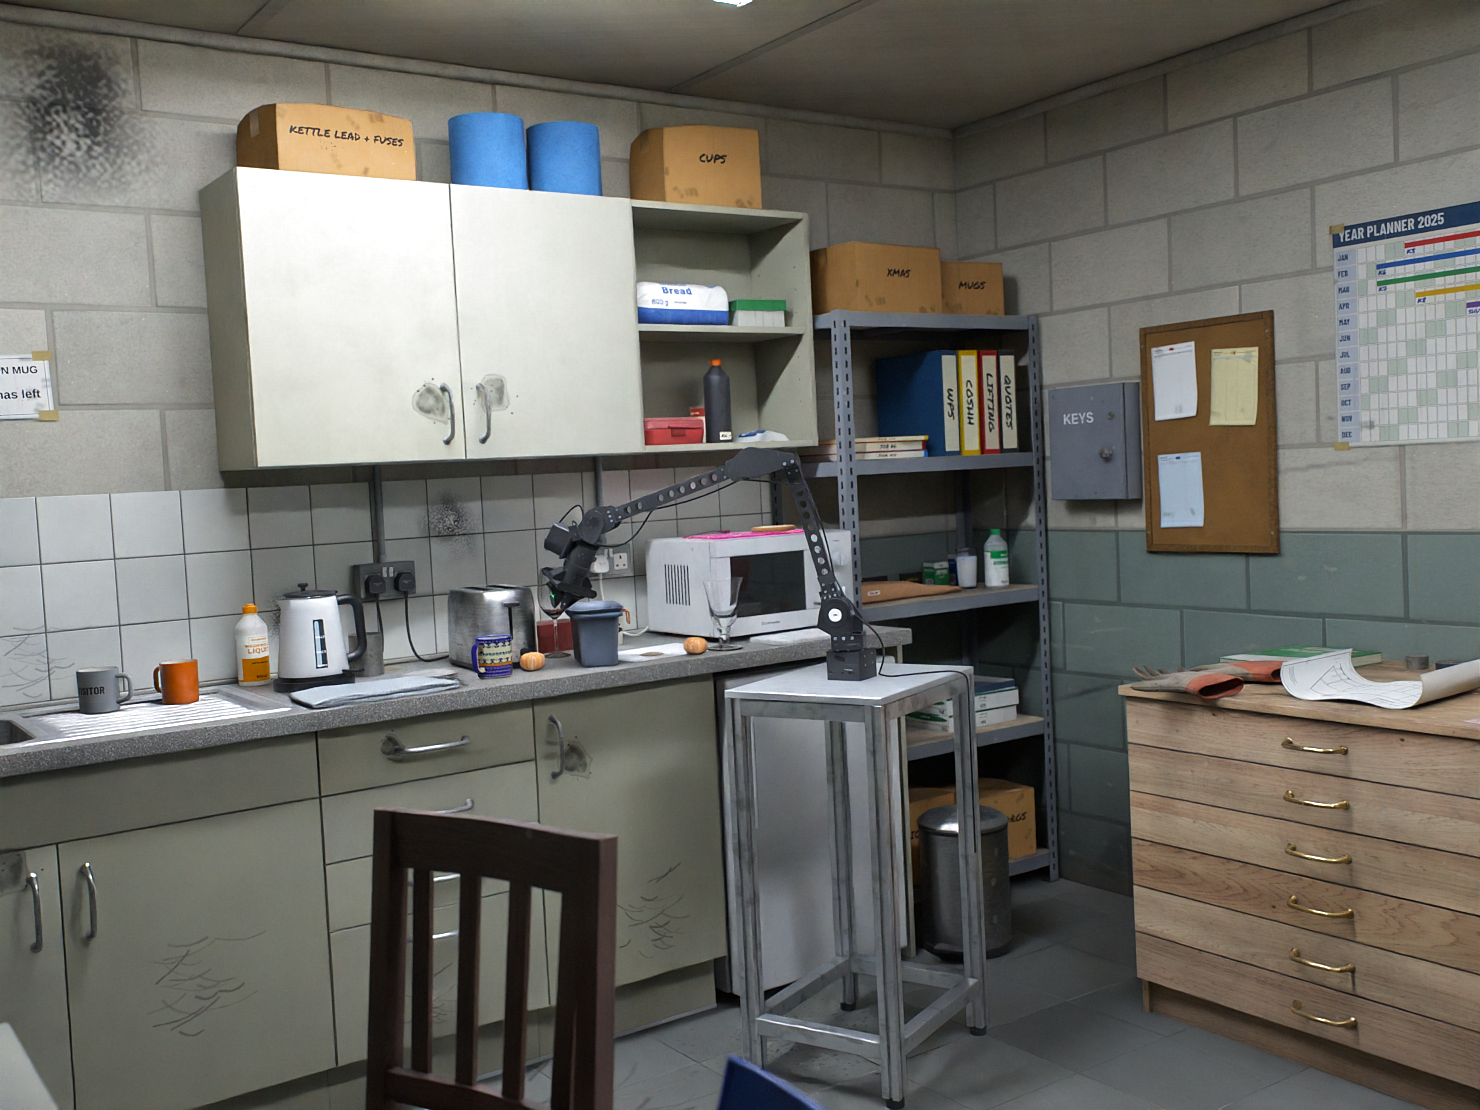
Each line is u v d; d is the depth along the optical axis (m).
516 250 3.547
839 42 3.726
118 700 3.124
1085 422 4.293
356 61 3.590
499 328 3.523
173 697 3.162
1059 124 4.407
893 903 3.020
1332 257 3.703
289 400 3.232
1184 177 4.052
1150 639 4.263
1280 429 3.860
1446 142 3.447
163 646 3.367
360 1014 3.059
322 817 3.006
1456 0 3.407
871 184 4.591
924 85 4.193
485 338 3.503
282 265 3.219
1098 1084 3.107
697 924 3.547
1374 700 3.046
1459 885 2.811
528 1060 3.360
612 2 3.325
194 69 3.399
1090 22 3.671
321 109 3.291
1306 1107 2.959
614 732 3.403
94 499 3.278
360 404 3.326
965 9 3.510
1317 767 3.042
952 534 4.814
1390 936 2.936
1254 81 3.852
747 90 4.147
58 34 3.233
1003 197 4.617
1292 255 3.796
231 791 2.897
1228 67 3.914
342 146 3.324
